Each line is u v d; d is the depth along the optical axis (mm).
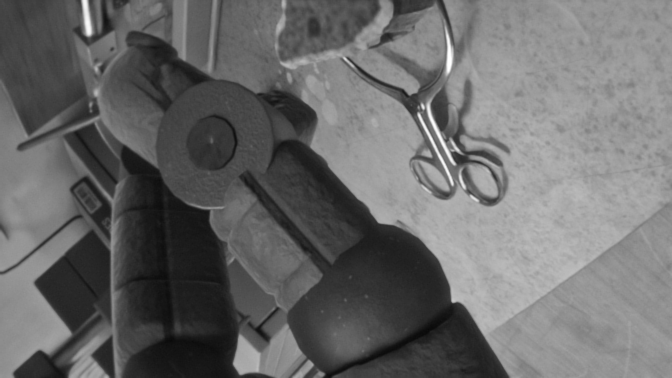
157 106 71
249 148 70
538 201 283
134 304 66
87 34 467
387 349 67
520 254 318
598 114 229
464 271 365
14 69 534
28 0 492
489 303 371
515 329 2074
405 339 67
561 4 208
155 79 72
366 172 362
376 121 323
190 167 70
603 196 255
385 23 214
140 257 72
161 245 75
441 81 254
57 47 577
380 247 71
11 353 954
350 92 321
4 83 532
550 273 313
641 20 191
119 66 71
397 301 67
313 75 332
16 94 560
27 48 533
